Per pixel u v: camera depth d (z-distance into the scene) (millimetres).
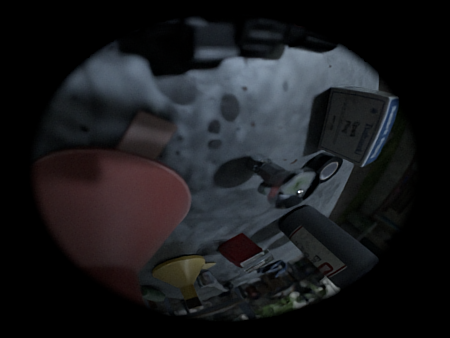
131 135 106
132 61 84
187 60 75
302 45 82
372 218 3994
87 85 82
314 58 126
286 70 124
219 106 123
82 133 96
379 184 3247
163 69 92
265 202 242
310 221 272
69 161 90
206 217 207
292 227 283
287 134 171
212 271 357
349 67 146
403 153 2480
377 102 121
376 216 3711
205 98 114
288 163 204
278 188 119
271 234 342
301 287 2036
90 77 80
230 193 195
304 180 123
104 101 91
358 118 144
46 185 82
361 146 154
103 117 96
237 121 138
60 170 87
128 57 80
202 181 165
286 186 118
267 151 175
